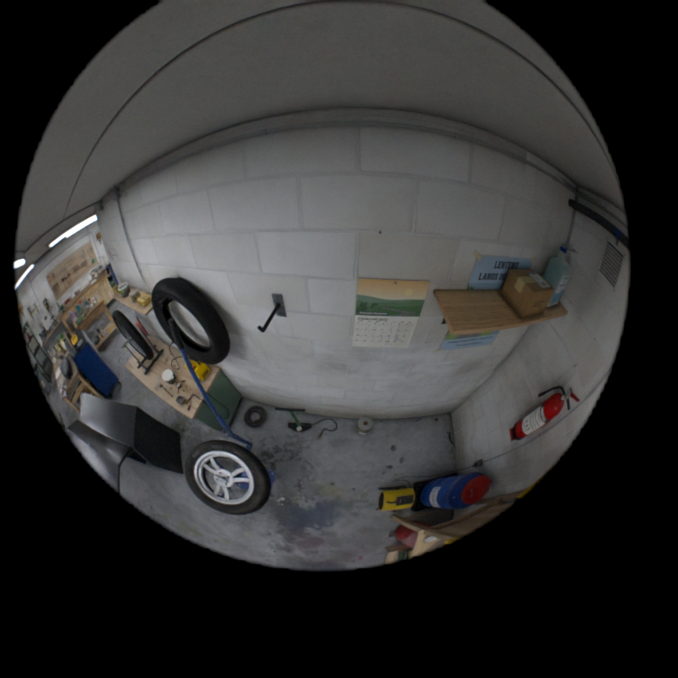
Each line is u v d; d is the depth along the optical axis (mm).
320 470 1057
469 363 924
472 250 601
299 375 1208
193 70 133
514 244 539
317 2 53
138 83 84
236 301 938
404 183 549
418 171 519
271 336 1024
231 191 654
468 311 564
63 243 1392
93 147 147
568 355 272
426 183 532
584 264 264
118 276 1237
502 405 697
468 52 78
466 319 533
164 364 1339
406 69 189
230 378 1547
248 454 760
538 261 527
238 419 1517
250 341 1098
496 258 586
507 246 552
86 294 2056
